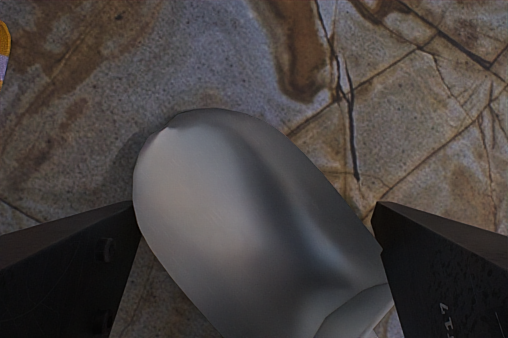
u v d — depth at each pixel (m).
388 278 0.112
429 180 0.139
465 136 0.139
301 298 0.132
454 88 0.139
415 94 0.138
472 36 0.139
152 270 0.132
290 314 0.128
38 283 0.065
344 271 0.132
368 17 0.137
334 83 0.136
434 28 0.138
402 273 0.101
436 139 0.139
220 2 0.133
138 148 0.132
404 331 0.099
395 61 0.137
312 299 0.134
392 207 0.113
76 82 0.130
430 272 0.084
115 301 0.100
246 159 0.130
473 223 0.140
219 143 0.131
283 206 0.131
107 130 0.131
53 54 0.130
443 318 0.078
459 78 0.139
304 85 0.135
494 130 0.140
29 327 0.063
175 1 0.132
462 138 0.139
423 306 0.088
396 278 0.105
